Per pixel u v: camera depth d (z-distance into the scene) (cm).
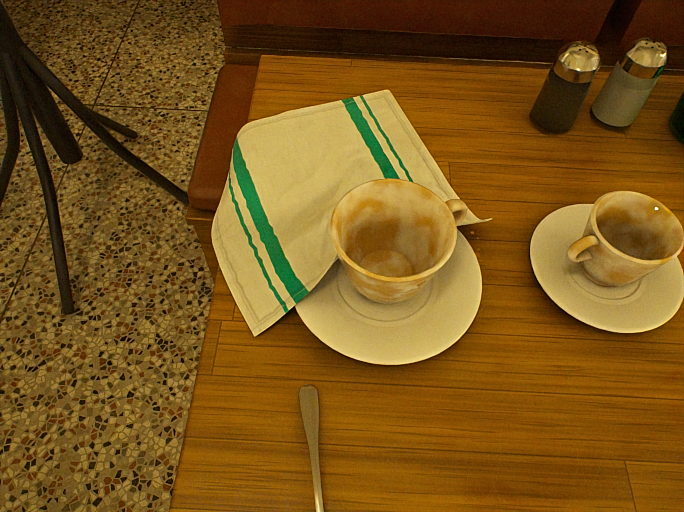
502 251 43.5
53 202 110.3
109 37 176.2
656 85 55.2
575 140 50.5
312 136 49.8
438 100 53.1
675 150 50.2
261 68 55.0
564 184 47.5
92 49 172.6
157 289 125.7
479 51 105.5
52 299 123.6
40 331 119.2
